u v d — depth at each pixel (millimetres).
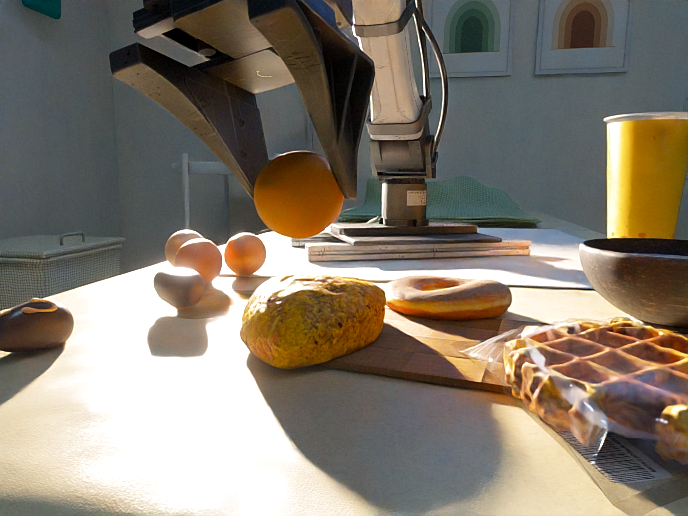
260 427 218
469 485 178
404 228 707
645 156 565
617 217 598
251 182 310
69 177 2154
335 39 264
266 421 223
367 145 2226
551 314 402
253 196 315
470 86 2114
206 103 285
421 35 610
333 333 278
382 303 324
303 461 192
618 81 2011
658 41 1966
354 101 307
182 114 282
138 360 297
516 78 2077
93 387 259
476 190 1527
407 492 174
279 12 217
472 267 605
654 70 1983
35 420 225
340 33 260
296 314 276
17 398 247
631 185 579
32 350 306
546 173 2108
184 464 190
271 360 277
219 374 276
